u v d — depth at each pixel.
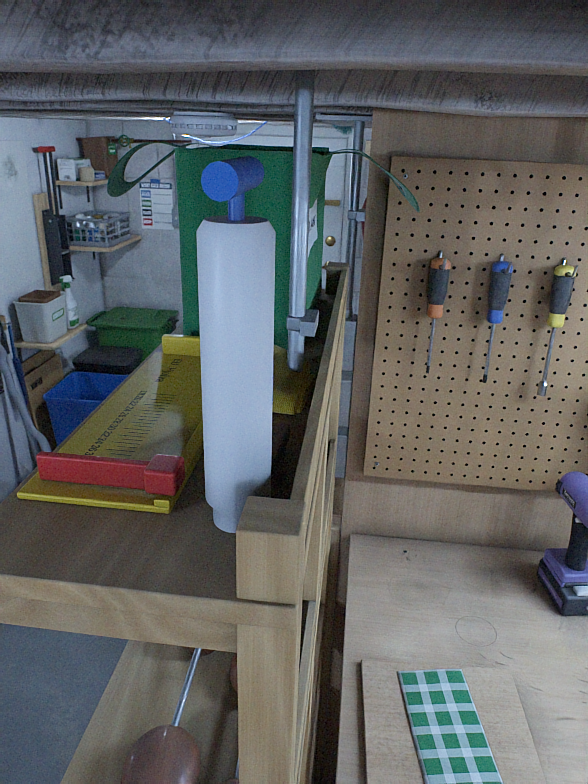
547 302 1.022
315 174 0.739
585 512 1.012
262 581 0.354
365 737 0.837
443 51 0.278
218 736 0.630
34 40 0.295
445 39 0.276
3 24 0.294
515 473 1.159
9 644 2.097
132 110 1.158
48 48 0.296
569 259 0.989
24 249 2.908
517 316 1.037
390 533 1.282
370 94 0.690
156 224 3.626
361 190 3.408
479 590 1.135
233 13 0.281
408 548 1.245
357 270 3.593
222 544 0.408
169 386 0.639
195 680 0.694
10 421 2.908
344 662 0.971
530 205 0.963
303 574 0.393
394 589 1.131
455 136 0.961
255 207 0.698
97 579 0.373
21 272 2.898
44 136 3.006
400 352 1.089
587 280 0.999
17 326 2.905
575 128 0.935
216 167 0.303
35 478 0.465
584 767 0.815
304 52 0.285
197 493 0.464
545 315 1.031
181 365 0.697
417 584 1.146
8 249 2.776
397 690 0.910
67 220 3.206
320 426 0.508
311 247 0.863
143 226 3.640
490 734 0.846
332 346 0.656
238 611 0.361
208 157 0.685
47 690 1.931
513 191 0.958
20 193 2.835
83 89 0.725
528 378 1.080
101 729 0.633
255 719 0.403
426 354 1.085
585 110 0.669
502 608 1.093
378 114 0.961
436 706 0.883
